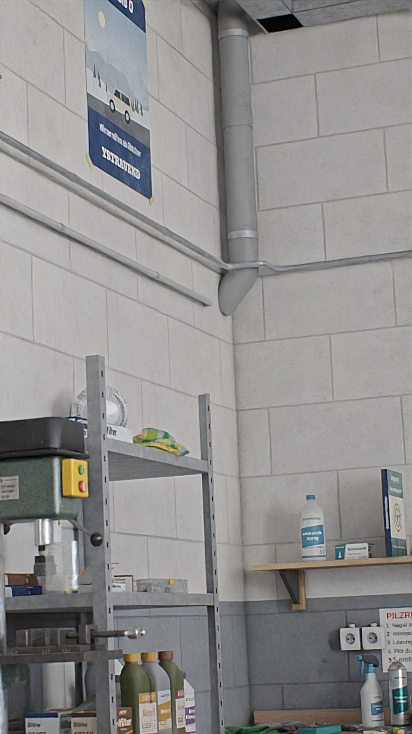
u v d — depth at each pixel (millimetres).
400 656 5456
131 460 3895
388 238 5690
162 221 5286
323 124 5842
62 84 4628
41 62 4505
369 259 5632
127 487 4785
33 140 4404
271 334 5798
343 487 5619
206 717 5216
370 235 5716
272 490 5712
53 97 4559
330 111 5839
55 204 4499
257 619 5664
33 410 4237
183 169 5529
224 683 5407
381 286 5674
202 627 5263
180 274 5398
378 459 5588
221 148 5945
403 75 5757
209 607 4254
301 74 5902
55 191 4508
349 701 5502
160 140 5344
